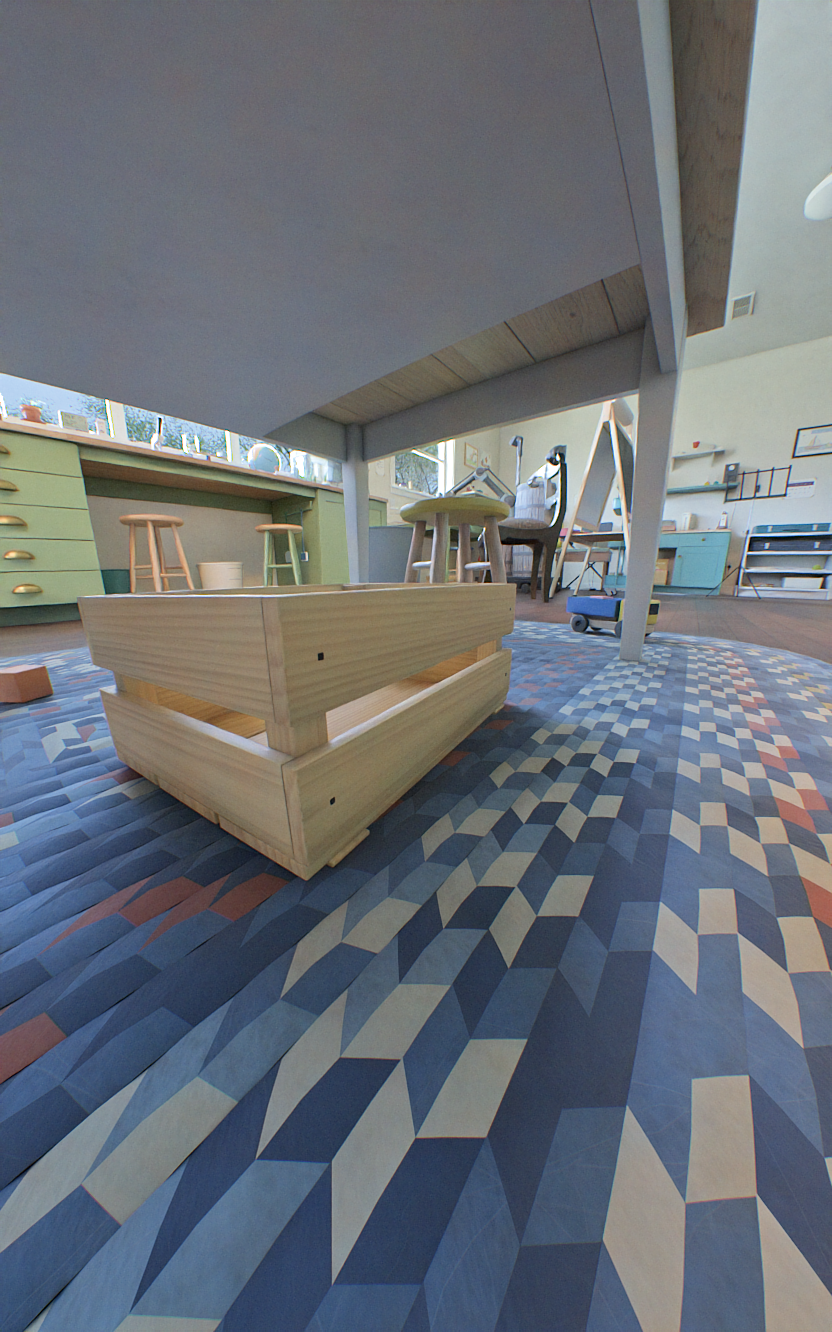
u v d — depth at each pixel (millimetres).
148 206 242
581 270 308
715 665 567
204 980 119
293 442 758
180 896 155
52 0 140
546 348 550
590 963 124
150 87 175
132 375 460
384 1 148
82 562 1522
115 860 175
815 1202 68
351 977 123
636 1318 58
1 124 184
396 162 221
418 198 245
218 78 174
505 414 645
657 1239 65
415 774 232
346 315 370
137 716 222
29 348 387
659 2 172
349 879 166
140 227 257
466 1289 61
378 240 280
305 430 774
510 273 314
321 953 130
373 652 174
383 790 200
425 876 167
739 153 266
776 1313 57
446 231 273
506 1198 73
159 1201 72
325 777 157
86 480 1872
